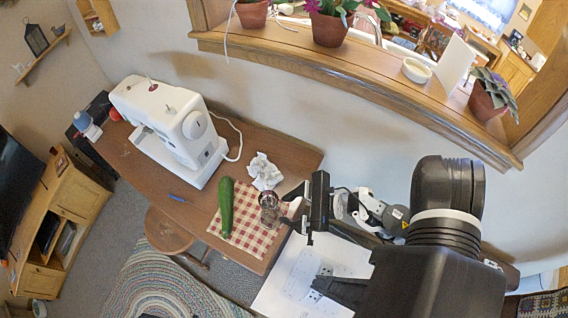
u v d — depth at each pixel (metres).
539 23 0.183
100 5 0.498
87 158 1.397
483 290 0.098
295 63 0.493
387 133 0.545
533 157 0.275
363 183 0.812
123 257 1.170
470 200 0.174
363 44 0.484
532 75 1.614
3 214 0.469
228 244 0.584
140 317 0.223
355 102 0.519
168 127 0.431
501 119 0.369
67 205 0.957
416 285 0.124
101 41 0.844
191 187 0.674
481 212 0.157
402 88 0.392
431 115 0.406
